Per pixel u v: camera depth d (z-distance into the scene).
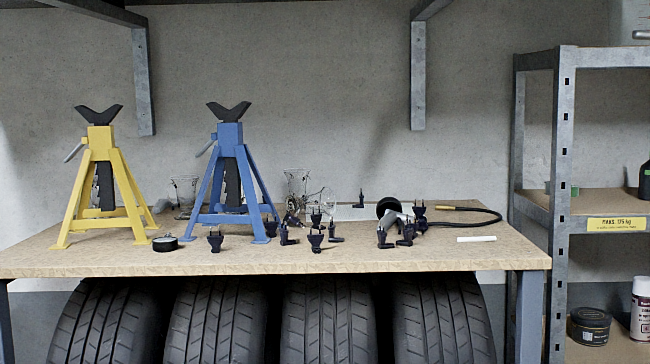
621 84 1.694
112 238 1.377
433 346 1.234
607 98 1.700
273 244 1.291
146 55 1.669
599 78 1.692
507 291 1.788
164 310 1.419
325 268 1.154
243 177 1.336
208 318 1.288
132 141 1.740
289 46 1.693
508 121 1.714
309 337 1.253
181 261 1.179
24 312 1.822
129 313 1.300
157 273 1.161
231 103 1.719
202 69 1.706
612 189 1.692
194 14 1.684
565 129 1.356
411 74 1.666
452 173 1.739
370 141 1.729
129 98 1.721
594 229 1.390
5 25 1.696
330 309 1.296
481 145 1.726
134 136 1.737
